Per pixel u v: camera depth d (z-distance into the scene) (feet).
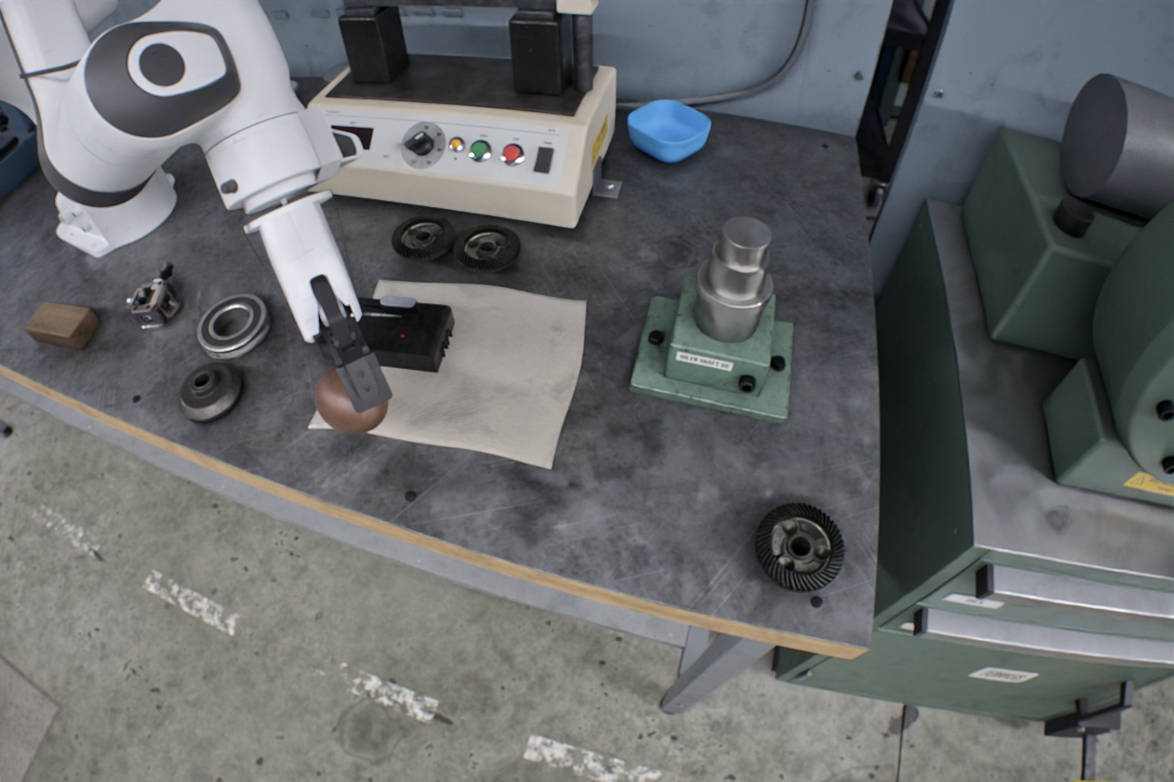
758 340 1.740
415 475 1.797
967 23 2.090
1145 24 1.670
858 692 3.211
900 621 2.225
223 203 2.792
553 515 1.680
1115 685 2.158
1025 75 2.121
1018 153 2.058
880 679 2.904
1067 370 1.978
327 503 1.775
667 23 2.654
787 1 2.365
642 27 2.712
